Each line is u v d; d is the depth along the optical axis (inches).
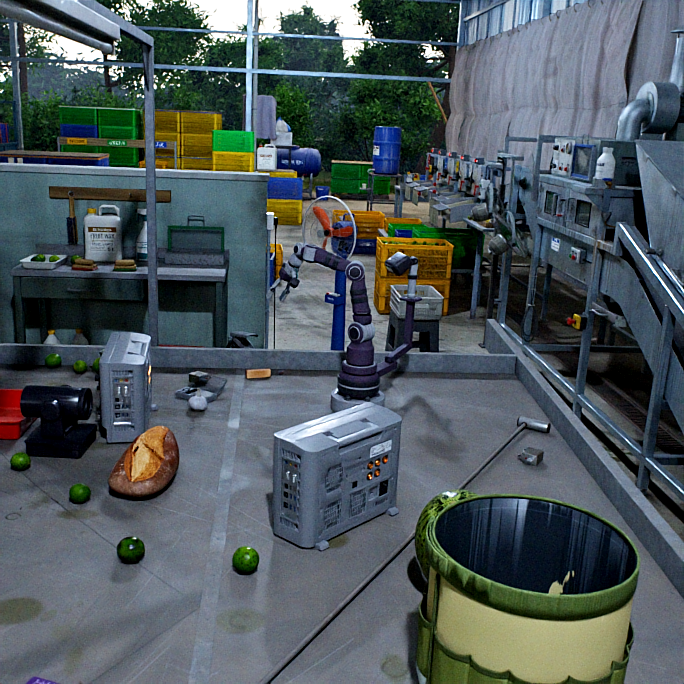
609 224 165.41
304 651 54.65
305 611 59.08
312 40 1420.59
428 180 356.38
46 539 67.32
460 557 53.68
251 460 84.49
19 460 78.98
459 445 90.87
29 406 82.73
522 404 105.21
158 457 76.79
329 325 253.62
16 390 95.09
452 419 98.77
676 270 135.07
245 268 171.41
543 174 201.10
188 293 172.03
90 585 61.11
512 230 199.75
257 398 103.06
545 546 53.92
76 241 165.31
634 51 288.55
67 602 58.89
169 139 529.21
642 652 56.13
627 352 215.13
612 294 161.58
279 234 443.98
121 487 73.72
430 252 266.19
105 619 57.13
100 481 78.21
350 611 59.32
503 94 445.02
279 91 765.77
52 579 61.67
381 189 657.23
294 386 108.28
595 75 317.16
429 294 225.01
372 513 72.69
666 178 139.69
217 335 157.32
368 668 53.24
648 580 65.18
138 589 60.88
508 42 447.16
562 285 335.15
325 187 637.18
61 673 51.49
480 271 288.30
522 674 43.68
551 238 197.62
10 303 169.93
